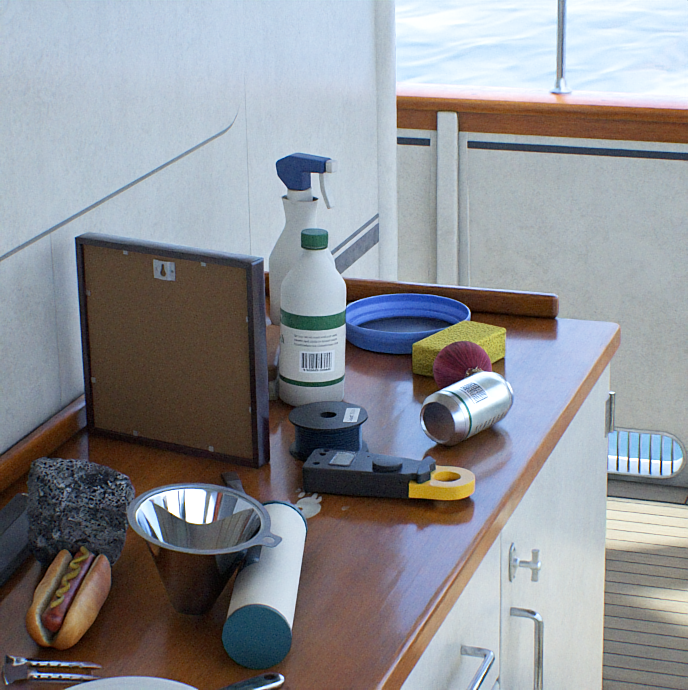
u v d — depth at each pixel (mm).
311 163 2746
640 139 4352
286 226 2801
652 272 4440
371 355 2714
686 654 3802
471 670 2206
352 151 3439
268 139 3049
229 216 2924
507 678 2382
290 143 3142
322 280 2472
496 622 2302
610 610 3986
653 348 4494
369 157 3532
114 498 2040
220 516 2006
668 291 4442
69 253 2436
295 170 2764
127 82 2537
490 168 4489
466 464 2336
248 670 1864
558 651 2662
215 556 1909
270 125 3051
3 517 2173
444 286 2891
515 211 4501
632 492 4548
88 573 1969
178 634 1937
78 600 1916
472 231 4549
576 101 4370
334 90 3321
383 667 1865
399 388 2587
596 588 2887
